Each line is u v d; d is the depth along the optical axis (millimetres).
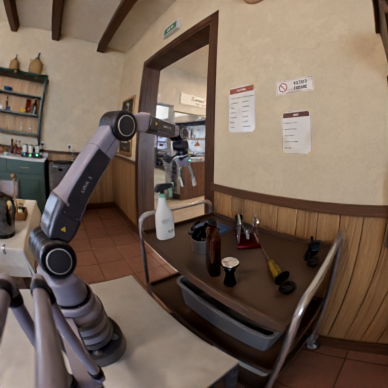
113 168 3000
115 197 2818
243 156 1080
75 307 154
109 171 2906
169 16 2099
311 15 883
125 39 2867
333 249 461
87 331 130
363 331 353
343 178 699
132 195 2217
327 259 412
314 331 488
